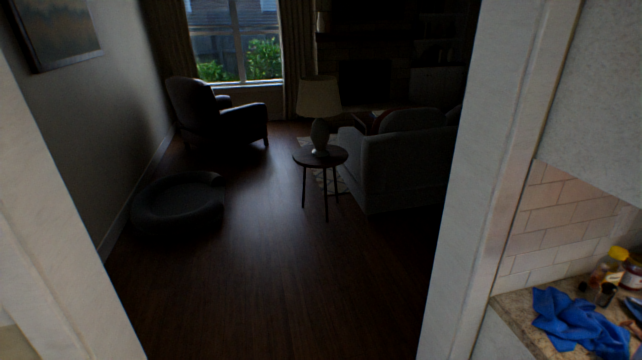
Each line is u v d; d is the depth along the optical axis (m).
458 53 5.680
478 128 0.771
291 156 4.198
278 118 5.639
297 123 5.457
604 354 0.778
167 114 4.826
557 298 0.905
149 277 2.283
